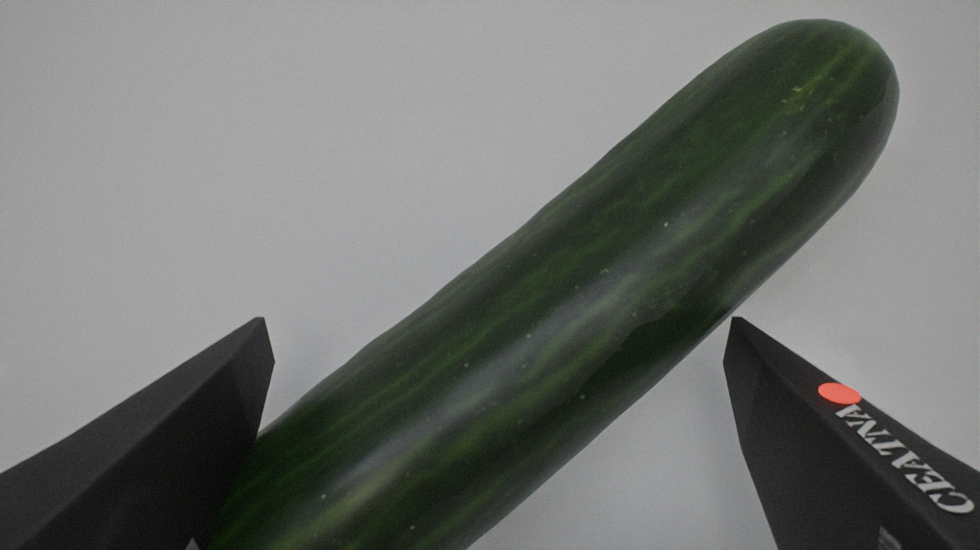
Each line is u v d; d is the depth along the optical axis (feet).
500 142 0.491
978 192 0.446
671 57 0.491
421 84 0.508
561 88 0.495
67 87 0.542
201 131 0.520
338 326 0.473
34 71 0.549
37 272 0.508
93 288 0.500
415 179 0.492
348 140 0.505
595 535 0.425
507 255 0.370
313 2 0.535
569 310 0.333
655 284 0.333
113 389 0.481
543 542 0.427
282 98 0.519
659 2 0.502
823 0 0.488
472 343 0.340
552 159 0.483
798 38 0.368
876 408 0.285
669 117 0.384
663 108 0.394
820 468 0.283
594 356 0.332
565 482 0.434
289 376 0.469
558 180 0.479
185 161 0.516
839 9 0.485
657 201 0.347
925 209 0.447
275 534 0.320
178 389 0.310
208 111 0.523
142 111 0.530
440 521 0.327
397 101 0.507
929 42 0.472
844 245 0.448
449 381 0.332
